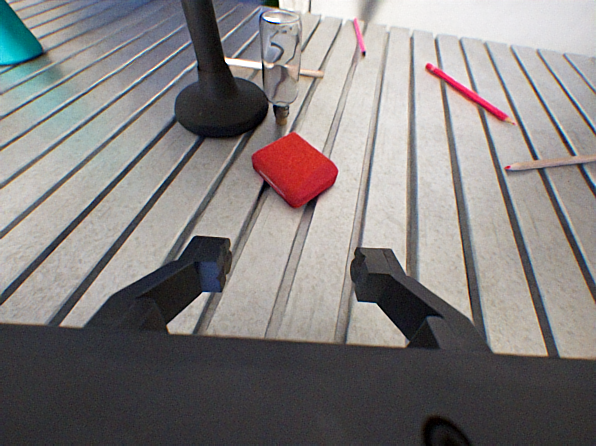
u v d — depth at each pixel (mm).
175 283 73
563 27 445
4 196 195
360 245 184
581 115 308
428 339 60
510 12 447
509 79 348
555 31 452
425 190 218
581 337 152
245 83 276
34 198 195
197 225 187
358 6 501
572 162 240
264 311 153
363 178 239
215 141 244
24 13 415
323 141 251
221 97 242
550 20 442
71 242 174
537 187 226
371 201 208
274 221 192
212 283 84
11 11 294
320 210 200
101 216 188
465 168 236
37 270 162
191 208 196
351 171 228
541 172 244
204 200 206
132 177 212
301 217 196
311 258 175
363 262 84
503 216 204
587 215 209
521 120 291
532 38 469
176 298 75
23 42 307
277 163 198
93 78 303
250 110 250
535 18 445
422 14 484
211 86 234
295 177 190
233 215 194
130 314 57
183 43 372
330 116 277
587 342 150
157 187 208
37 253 169
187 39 381
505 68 368
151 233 181
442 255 181
